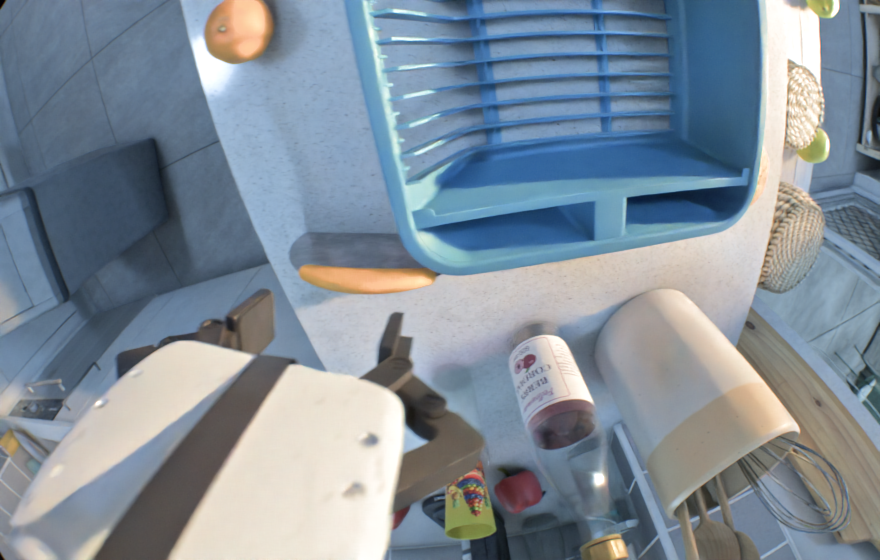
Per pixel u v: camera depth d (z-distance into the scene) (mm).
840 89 953
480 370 446
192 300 1057
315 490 69
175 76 890
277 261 347
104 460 51
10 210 419
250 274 1123
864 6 632
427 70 265
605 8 238
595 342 437
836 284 1647
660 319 353
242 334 149
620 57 262
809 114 315
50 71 709
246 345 154
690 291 407
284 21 229
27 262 495
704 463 225
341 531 62
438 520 644
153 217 1047
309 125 281
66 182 600
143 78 863
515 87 277
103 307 1351
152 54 825
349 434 89
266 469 69
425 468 101
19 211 444
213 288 1100
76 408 627
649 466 292
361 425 94
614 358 382
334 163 301
